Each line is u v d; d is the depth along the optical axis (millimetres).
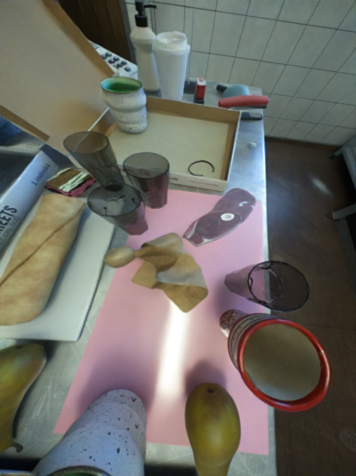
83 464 110
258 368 162
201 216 308
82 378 203
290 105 1455
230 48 1148
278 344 179
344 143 1751
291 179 1606
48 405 192
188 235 287
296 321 1047
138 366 212
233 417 160
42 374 203
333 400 887
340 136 1680
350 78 1229
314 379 134
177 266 263
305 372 143
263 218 330
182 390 205
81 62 346
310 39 1064
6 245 270
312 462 781
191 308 241
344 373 944
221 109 431
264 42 1101
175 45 370
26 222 278
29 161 300
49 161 323
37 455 175
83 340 222
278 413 848
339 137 1692
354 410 875
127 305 242
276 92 1371
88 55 359
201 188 351
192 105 433
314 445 806
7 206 262
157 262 256
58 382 201
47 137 280
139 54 424
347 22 981
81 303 231
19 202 279
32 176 294
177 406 198
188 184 344
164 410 195
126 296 247
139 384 204
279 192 1520
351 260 1219
